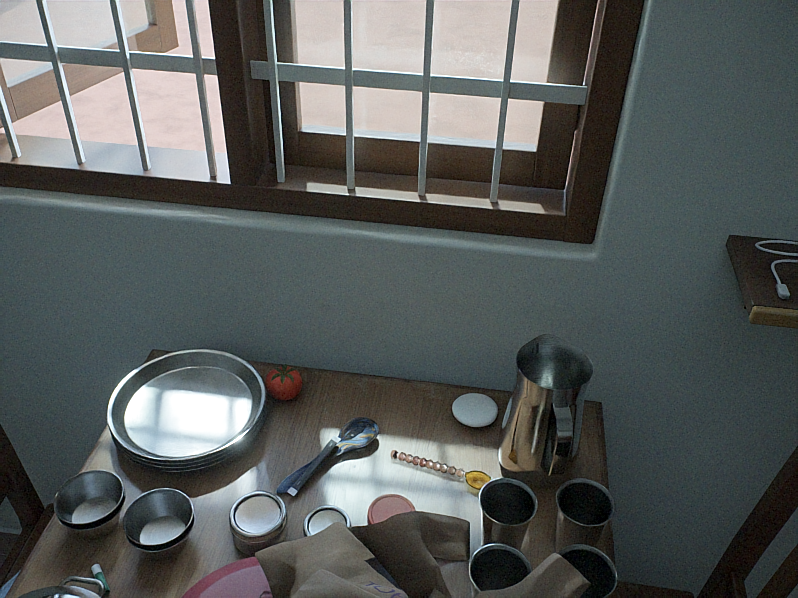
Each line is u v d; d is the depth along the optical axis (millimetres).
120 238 1234
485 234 1167
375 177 1205
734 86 951
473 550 1028
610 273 1139
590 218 1124
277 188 1174
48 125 3658
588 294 1167
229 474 1118
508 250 1145
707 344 1191
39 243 1265
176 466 1092
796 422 1259
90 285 1304
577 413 1044
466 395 1224
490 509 1020
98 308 1333
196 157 1243
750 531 1156
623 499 1431
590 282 1154
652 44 935
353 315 1259
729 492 1379
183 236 1213
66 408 1507
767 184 1021
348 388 1260
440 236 1161
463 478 1121
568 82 1077
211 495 1089
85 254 1265
